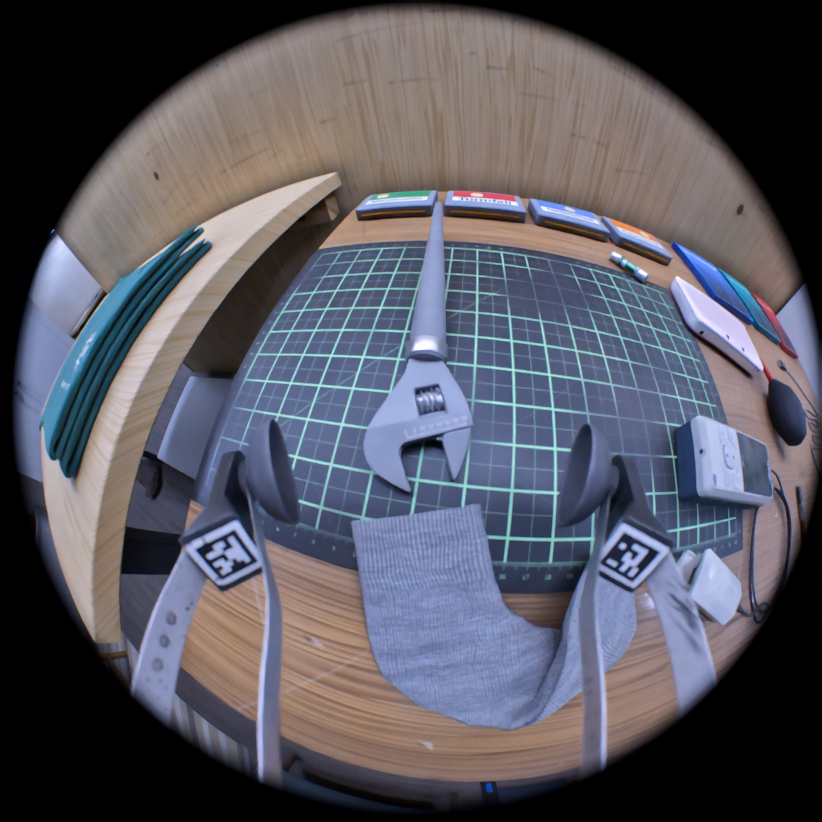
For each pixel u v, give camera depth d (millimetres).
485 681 70
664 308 174
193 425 978
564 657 60
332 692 76
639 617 76
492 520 116
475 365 157
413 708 71
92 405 107
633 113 102
